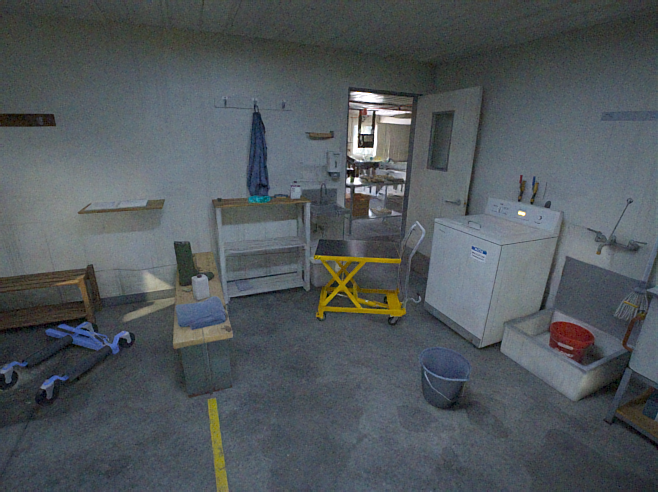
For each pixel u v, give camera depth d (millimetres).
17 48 2194
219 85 2803
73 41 2314
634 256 2084
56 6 2001
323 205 3470
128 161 2702
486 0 1867
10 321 2484
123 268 2937
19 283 2462
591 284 2353
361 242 2990
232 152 3017
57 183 2543
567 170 2433
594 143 2237
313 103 3176
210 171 2990
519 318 2468
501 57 2834
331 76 3165
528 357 2252
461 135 3063
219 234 2873
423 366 1898
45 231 2605
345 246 2867
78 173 2582
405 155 12282
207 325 1931
